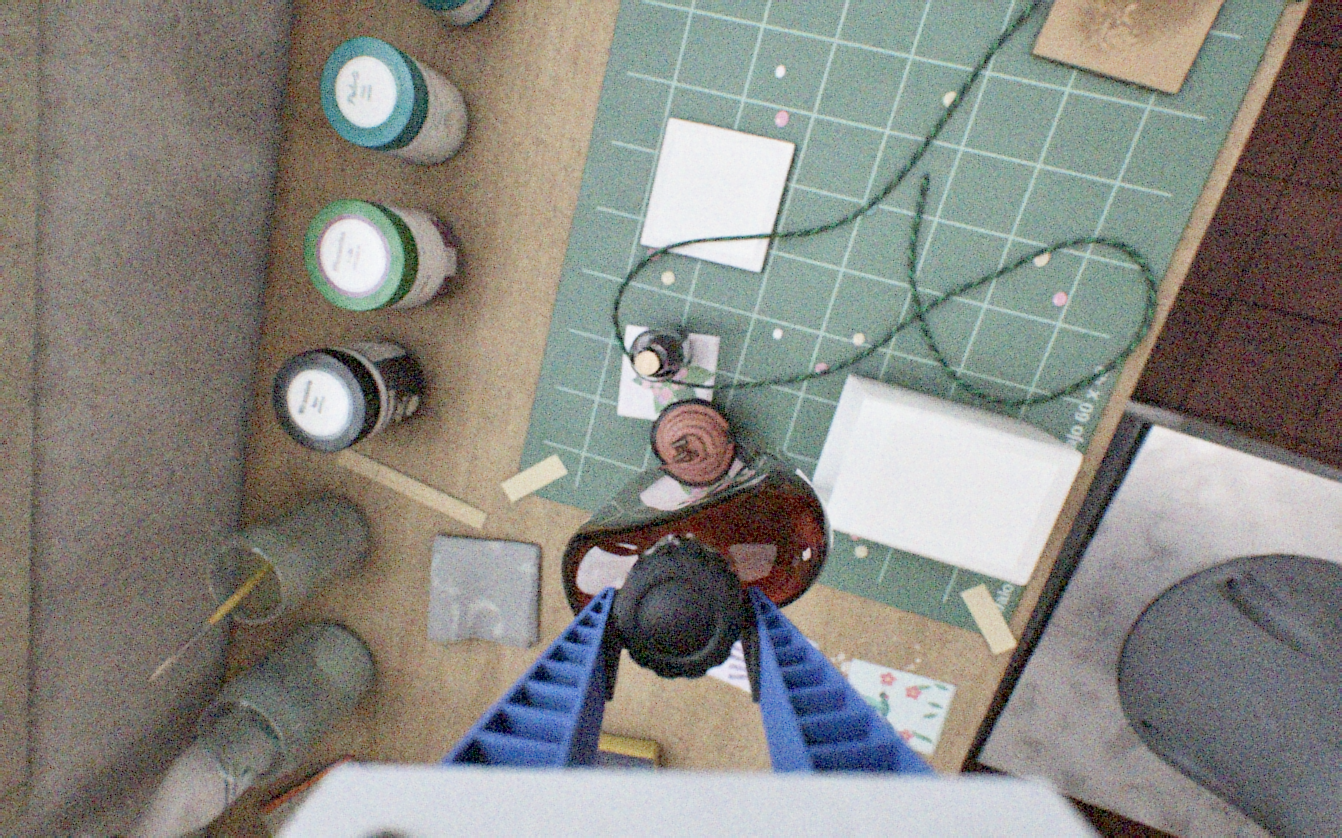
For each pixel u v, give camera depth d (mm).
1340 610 524
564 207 527
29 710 503
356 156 549
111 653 563
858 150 477
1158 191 448
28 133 381
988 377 493
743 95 483
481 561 594
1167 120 439
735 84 482
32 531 464
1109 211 456
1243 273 1119
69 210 427
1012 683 657
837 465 526
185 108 485
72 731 547
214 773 596
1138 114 441
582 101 507
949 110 458
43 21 383
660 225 507
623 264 525
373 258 465
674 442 485
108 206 450
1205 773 564
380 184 551
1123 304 466
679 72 488
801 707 130
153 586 586
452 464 593
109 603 546
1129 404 1067
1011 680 660
